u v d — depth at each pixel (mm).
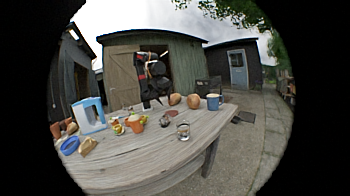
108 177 120
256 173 276
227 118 345
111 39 1557
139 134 358
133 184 126
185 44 2876
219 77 2621
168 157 219
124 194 295
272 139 459
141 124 369
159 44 2342
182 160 202
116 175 138
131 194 316
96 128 375
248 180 278
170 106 672
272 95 1657
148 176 154
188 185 557
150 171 171
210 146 483
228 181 424
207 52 4707
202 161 629
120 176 138
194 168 575
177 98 671
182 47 2818
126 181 127
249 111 1518
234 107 426
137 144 290
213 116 400
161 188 414
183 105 644
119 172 152
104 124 412
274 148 315
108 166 162
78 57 1579
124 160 204
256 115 1239
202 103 612
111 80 1615
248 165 452
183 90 3039
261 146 541
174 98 660
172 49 2618
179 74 2875
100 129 394
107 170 144
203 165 578
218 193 343
